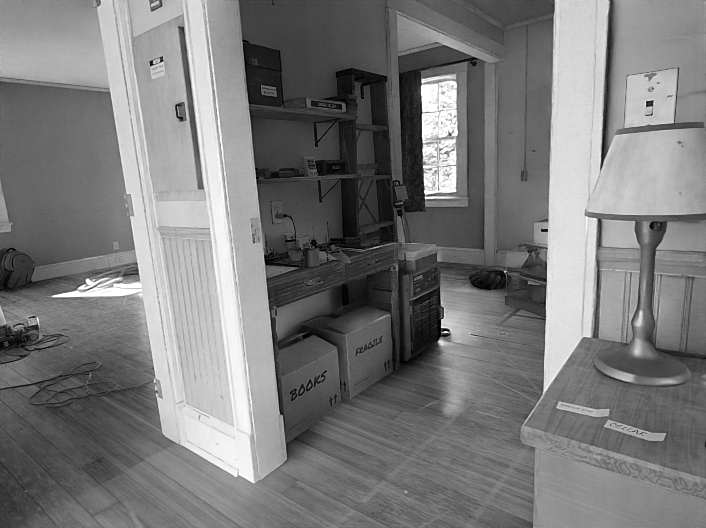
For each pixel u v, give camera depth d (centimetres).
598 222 81.3
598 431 54.0
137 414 224.5
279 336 238.7
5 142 542.2
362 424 203.5
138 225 180.5
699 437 51.7
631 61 74.9
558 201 84.4
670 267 76.5
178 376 191.1
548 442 54.1
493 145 478.7
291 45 229.5
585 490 52.8
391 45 296.0
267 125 221.1
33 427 218.1
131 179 176.8
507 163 476.3
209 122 144.1
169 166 161.3
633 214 58.8
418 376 247.2
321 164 234.7
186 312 179.0
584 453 51.7
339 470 172.8
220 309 159.8
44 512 159.8
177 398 191.6
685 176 56.5
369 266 223.2
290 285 181.0
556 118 81.9
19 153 554.1
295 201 240.3
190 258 169.4
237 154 150.1
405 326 258.5
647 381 63.6
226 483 169.3
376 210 300.5
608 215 61.3
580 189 81.7
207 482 170.5
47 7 340.4
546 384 93.0
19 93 549.4
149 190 174.9
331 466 175.5
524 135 459.1
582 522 53.8
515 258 488.6
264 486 166.4
